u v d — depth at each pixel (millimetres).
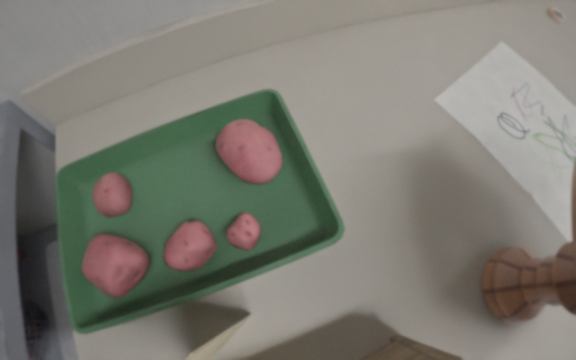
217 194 356
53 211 645
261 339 289
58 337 564
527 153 381
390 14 494
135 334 287
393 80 435
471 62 459
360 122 401
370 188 360
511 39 495
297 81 432
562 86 446
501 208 346
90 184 357
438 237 333
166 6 343
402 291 308
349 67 445
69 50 328
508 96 426
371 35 479
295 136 337
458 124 401
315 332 292
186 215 344
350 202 353
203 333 290
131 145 342
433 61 456
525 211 343
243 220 310
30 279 621
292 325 295
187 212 346
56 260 616
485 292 294
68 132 401
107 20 320
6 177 296
